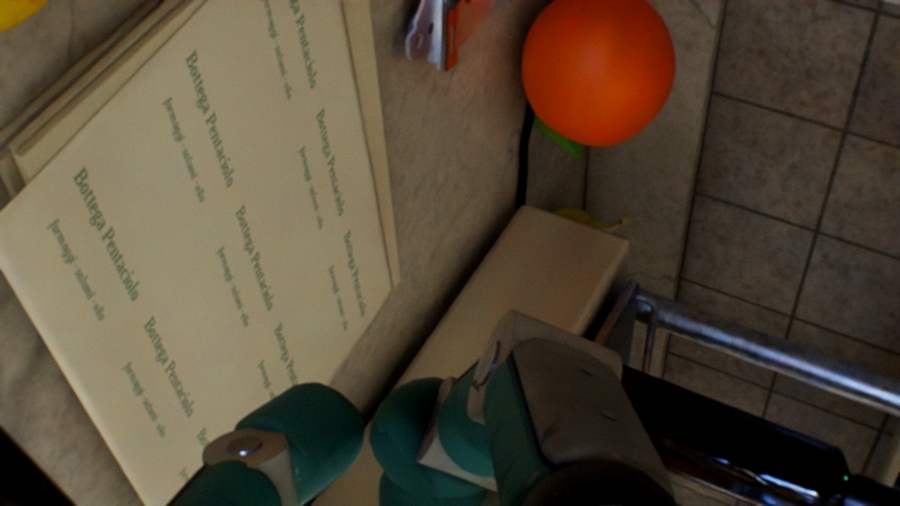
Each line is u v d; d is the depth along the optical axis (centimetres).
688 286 100.3
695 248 96.8
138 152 38.1
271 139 45.5
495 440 14.4
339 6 46.8
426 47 56.8
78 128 35.1
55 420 41.6
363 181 54.3
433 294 72.6
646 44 66.7
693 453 70.7
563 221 78.0
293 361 54.1
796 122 83.1
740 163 88.2
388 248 59.8
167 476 47.0
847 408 100.9
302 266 51.6
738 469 69.6
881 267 88.2
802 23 77.3
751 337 75.6
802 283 93.5
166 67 37.9
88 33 36.3
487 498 20.0
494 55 68.3
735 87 83.6
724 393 107.8
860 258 88.7
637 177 92.6
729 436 70.6
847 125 81.1
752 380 104.6
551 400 13.8
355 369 65.3
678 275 99.6
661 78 67.8
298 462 21.2
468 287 74.2
